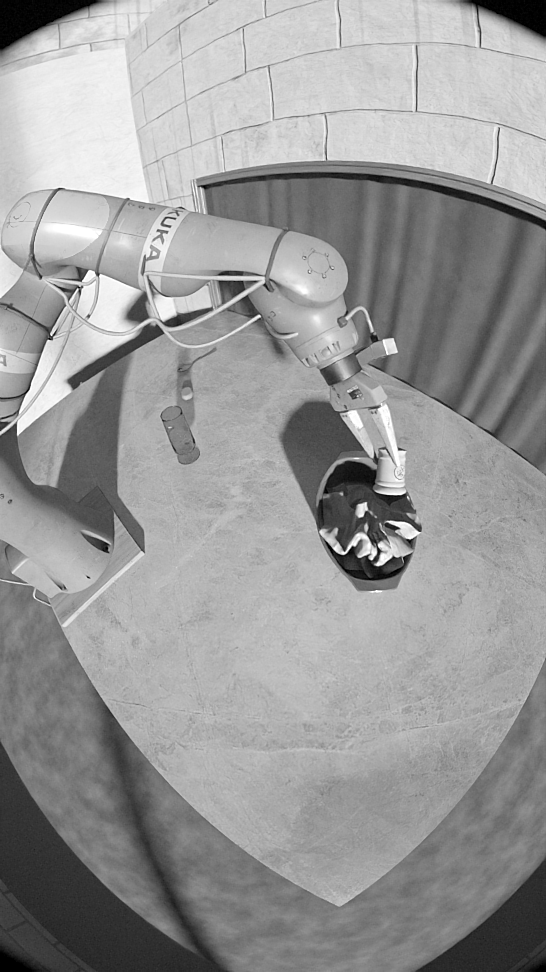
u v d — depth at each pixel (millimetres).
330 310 356
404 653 549
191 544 703
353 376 412
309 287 309
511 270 475
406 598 611
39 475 856
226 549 693
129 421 955
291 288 309
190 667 553
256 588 642
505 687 474
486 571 625
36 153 432
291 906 499
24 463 897
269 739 472
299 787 414
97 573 634
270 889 572
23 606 1320
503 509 711
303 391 981
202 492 781
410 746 442
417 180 434
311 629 590
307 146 540
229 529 721
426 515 716
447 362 826
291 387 995
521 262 437
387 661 543
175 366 1119
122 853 624
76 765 878
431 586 620
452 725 452
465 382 822
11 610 1301
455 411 981
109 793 822
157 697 515
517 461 799
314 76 268
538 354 577
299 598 627
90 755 922
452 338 753
